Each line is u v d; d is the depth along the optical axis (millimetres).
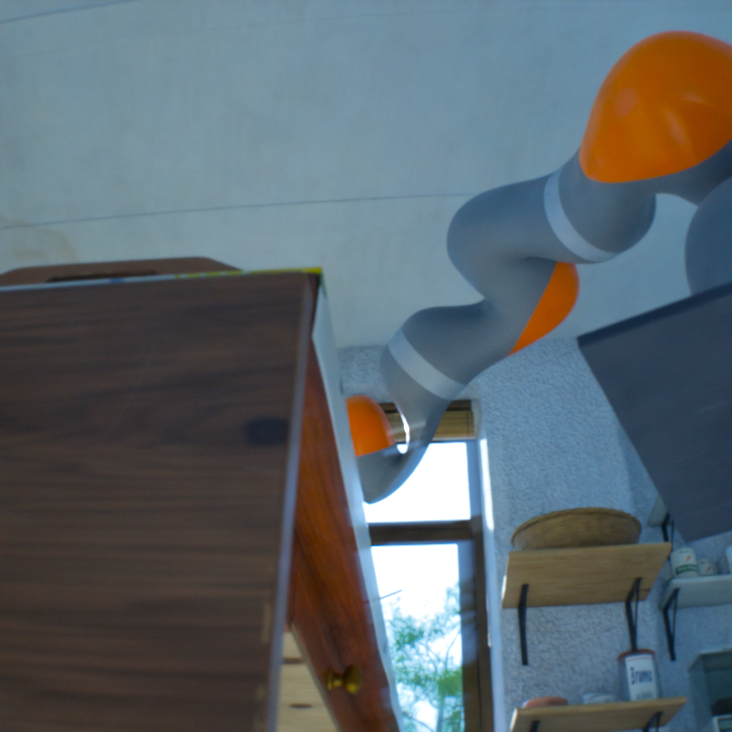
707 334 512
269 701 307
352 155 2307
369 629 892
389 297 2754
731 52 729
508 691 2092
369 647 938
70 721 300
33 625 329
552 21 1962
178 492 370
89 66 2072
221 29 1997
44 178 2365
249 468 376
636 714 1857
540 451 2591
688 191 794
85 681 311
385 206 2442
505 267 1113
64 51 2033
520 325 1157
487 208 1083
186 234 2535
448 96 2148
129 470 380
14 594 339
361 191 2408
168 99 2160
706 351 525
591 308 2772
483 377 2807
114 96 2148
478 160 2311
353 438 1243
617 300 2739
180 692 307
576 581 2104
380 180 2375
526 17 1957
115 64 2070
